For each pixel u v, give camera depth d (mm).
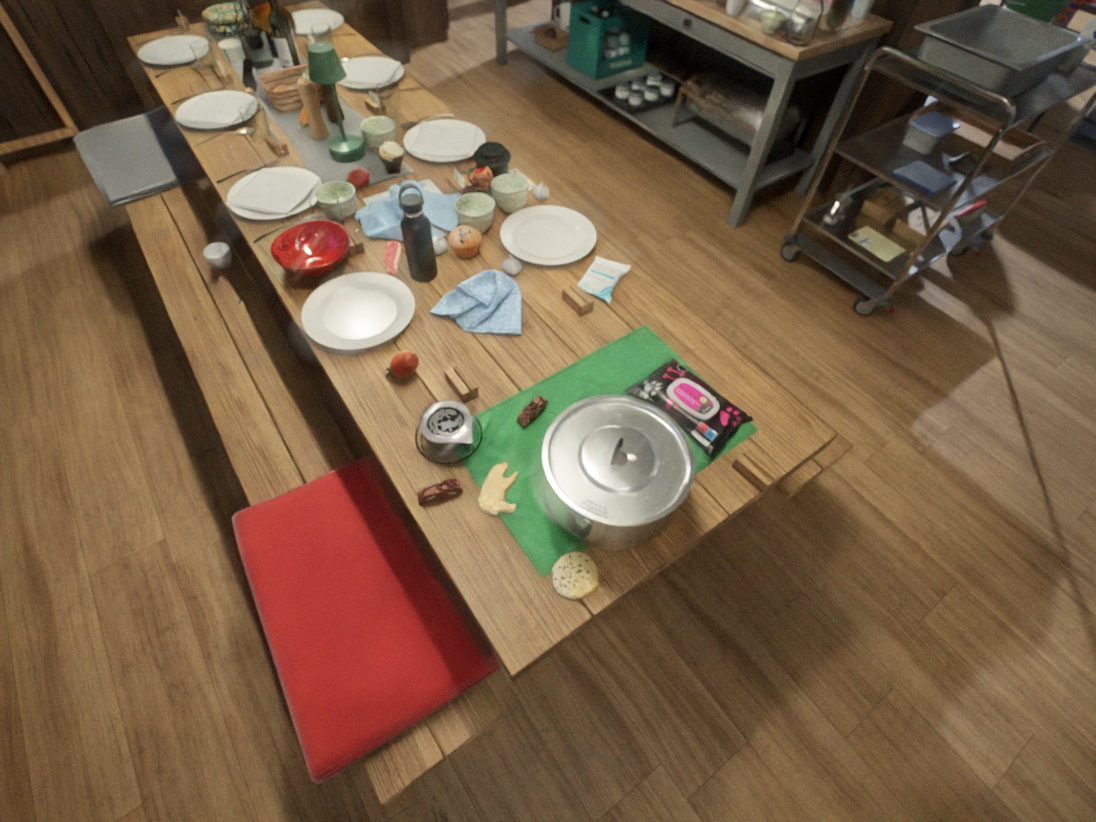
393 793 1041
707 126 3112
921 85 1931
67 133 3016
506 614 954
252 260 2622
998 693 1606
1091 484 2047
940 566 1835
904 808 1432
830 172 3054
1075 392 2317
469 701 1139
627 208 2979
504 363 1291
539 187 1653
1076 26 4997
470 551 1019
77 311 2386
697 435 1167
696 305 2545
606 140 3397
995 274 2767
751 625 1701
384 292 1408
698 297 2578
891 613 1737
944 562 1844
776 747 1508
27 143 2944
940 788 1461
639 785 1446
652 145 3382
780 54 2303
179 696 1527
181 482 1918
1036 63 1751
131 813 1367
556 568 993
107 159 2220
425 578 1258
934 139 2383
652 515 922
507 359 1299
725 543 1858
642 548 1034
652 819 1403
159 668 1567
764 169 2892
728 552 1840
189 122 1859
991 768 1491
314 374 2224
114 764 1426
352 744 1053
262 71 2136
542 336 1347
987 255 2858
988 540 1897
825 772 1476
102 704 1507
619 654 1638
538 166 3194
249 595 1699
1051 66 1932
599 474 970
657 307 1423
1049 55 1797
